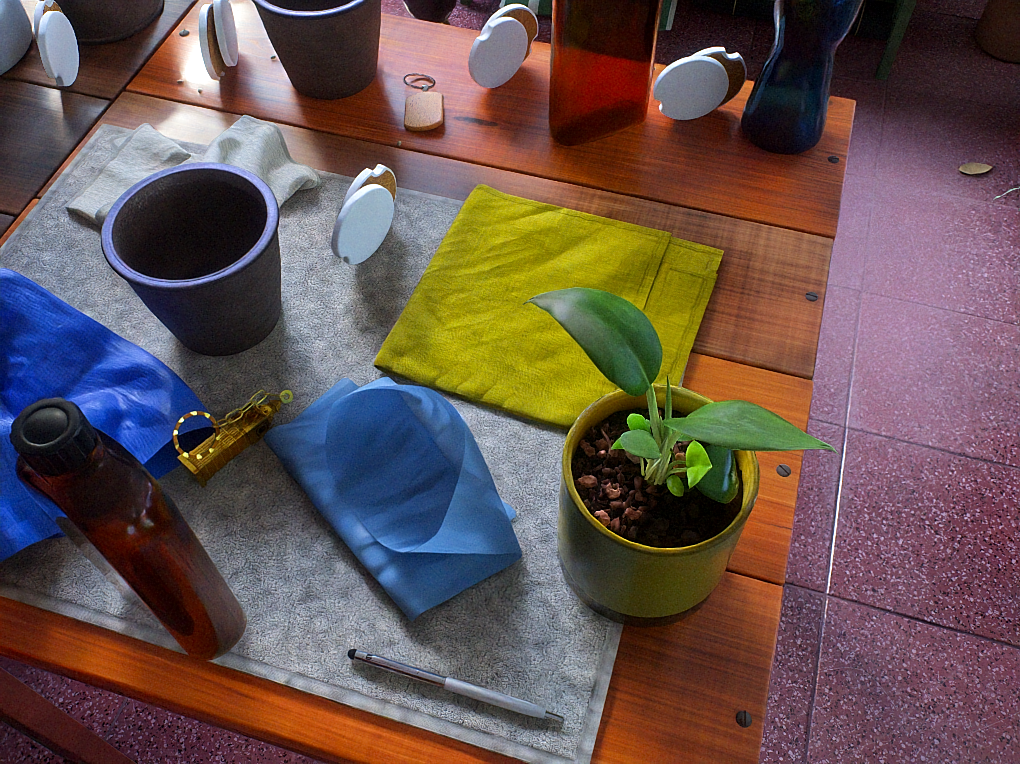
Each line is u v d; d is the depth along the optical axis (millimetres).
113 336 710
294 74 860
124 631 586
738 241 777
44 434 417
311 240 773
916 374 1615
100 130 850
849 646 1346
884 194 1861
